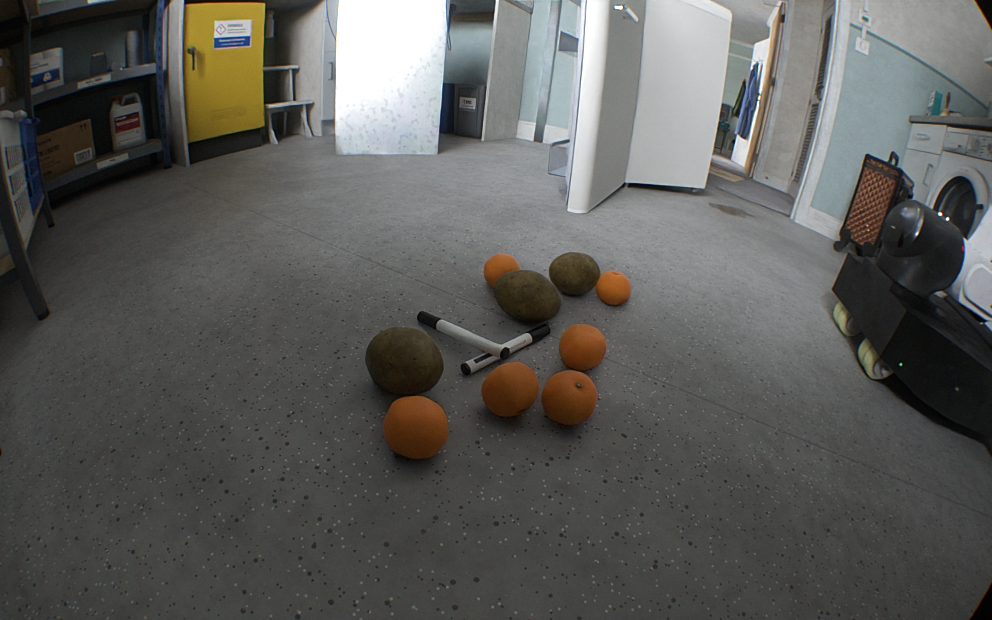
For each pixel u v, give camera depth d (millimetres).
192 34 1062
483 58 2215
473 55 2237
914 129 929
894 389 447
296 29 1722
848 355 540
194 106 1259
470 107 2029
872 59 957
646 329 554
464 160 1493
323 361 427
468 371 428
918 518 214
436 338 489
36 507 154
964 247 302
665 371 471
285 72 1823
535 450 353
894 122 1029
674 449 358
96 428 263
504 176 1302
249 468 288
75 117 978
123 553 173
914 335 364
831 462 325
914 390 372
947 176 666
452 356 462
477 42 2176
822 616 168
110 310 438
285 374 399
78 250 605
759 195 2161
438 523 278
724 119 6011
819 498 283
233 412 338
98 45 901
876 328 453
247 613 178
